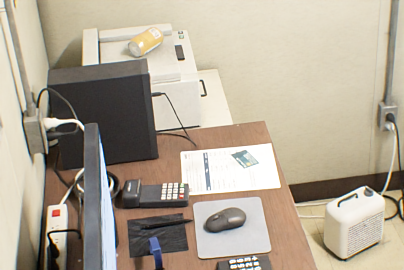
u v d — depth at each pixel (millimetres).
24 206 1924
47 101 2634
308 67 2955
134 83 2218
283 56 2915
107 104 2245
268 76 2955
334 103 3061
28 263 1881
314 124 3105
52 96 2208
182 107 2490
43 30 2737
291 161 3192
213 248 2026
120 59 2559
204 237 2064
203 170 2314
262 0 2778
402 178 3312
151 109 2273
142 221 2139
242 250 2013
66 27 2741
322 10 2830
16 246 1754
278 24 2839
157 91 2446
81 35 2765
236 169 2308
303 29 2863
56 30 2743
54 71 2251
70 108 2115
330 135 3144
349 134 3154
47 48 2777
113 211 2027
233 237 2056
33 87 2339
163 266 1988
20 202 1874
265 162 2327
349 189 3309
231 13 2791
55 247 1972
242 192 2217
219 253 2009
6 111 1837
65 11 2708
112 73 2219
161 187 2217
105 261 1517
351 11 2847
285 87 2992
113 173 2277
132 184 2201
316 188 3283
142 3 2727
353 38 2910
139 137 2321
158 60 2536
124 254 2035
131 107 2260
